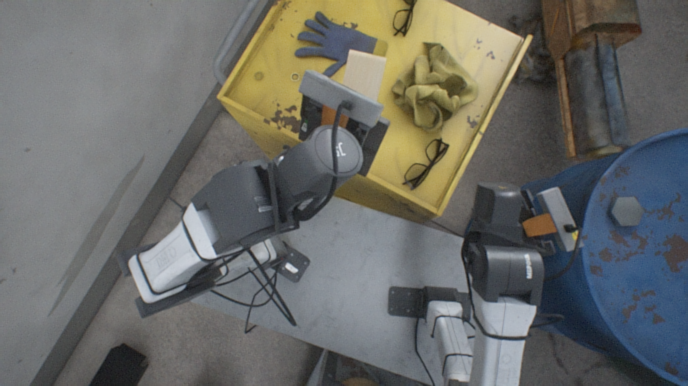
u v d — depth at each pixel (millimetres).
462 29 939
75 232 1284
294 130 908
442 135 902
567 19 1462
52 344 1477
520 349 465
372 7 950
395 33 936
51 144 1027
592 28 1355
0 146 901
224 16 1453
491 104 902
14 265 1115
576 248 478
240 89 924
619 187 847
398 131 904
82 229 1309
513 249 471
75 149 1110
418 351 904
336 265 935
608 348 898
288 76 927
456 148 897
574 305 894
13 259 1100
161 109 1381
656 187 845
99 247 1447
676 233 831
